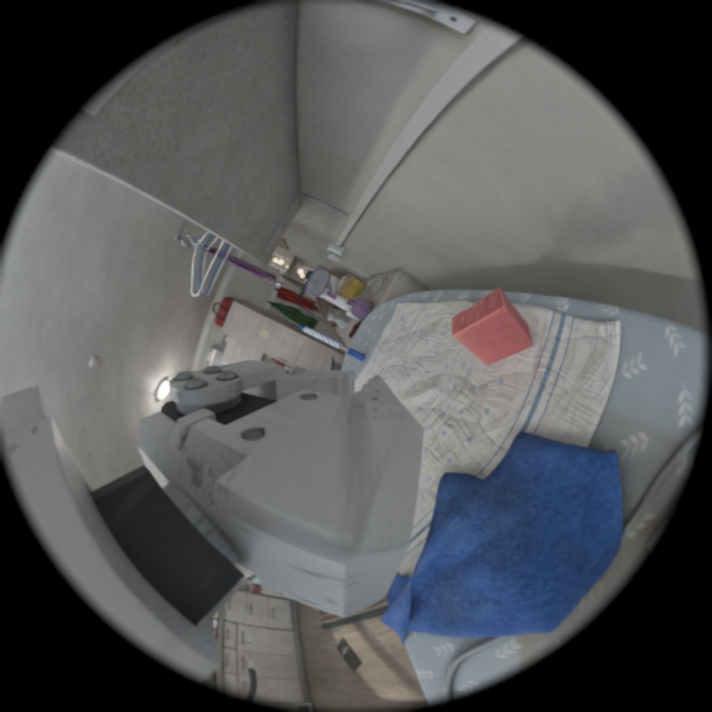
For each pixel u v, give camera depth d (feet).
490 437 0.552
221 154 0.475
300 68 0.301
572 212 0.407
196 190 0.505
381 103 0.454
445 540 0.420
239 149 0.539
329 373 0.357
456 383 0.817
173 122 0.190
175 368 8.665
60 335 1.541
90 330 2.549
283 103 0.478
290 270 6.579
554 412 0.389
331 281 5.080
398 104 0.432
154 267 4.353
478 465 0.544
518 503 0.327
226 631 1.815
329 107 0.549
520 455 0.408
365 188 1.230
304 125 0.722
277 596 4.333
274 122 0.562
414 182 0.933
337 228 2.312
